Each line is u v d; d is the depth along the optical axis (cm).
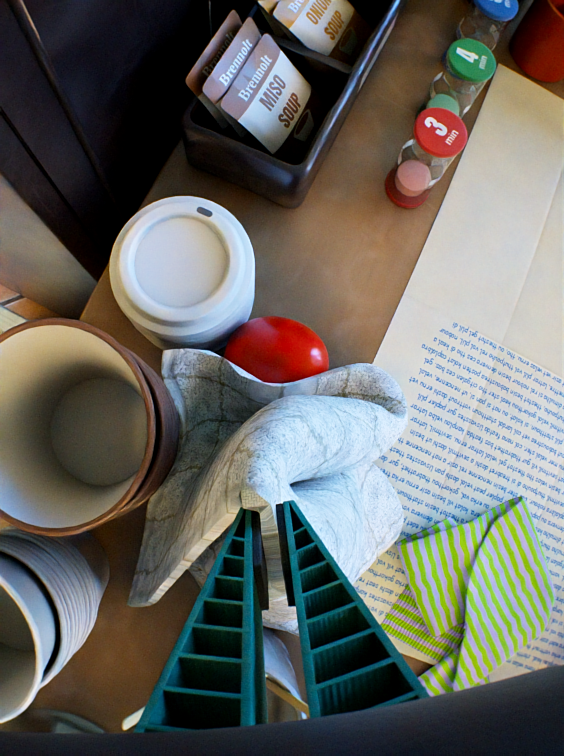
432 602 37.8
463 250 41.8
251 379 33.6
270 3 36.4
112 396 31.3
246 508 15.8
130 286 32.6
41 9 22.4
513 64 44.0
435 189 42.3
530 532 38.7
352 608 11.1
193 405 36.1
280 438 19.4
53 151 30.7
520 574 38.5
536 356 41.2
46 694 37.2
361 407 28.9
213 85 34.4
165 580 27.8
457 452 40.2
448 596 38.3
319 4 38.2
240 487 16.9
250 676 9.3
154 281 33.1
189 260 33.3
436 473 40.0
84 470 30.8
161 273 33.2
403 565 38.4
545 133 43.3
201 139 36.5
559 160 43.1
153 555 36.0
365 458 28.9
